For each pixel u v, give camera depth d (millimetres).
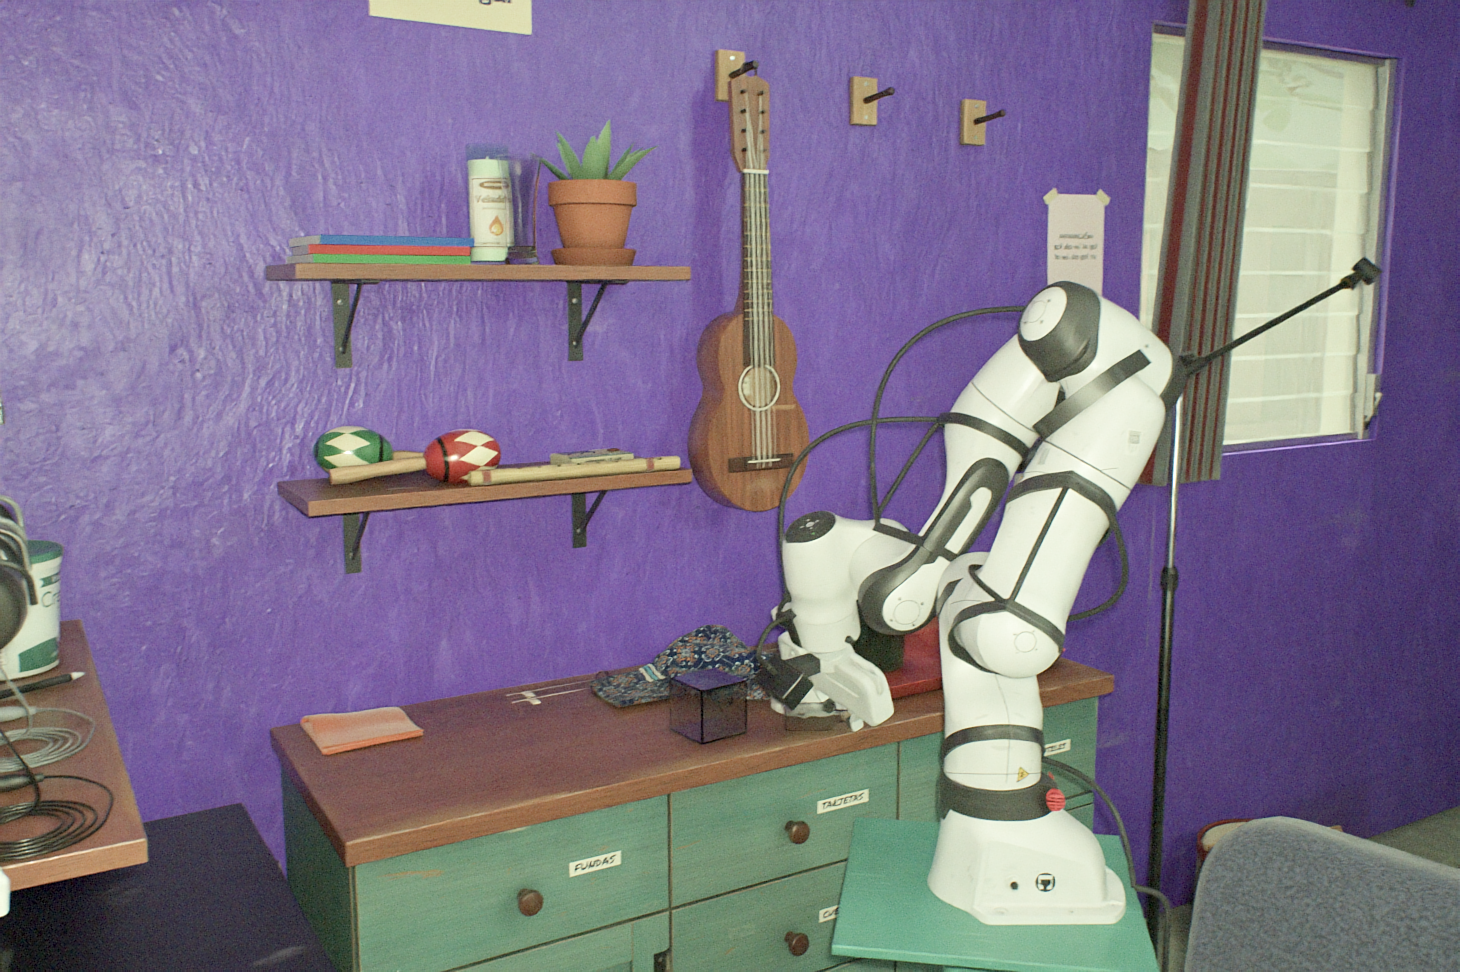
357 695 1866
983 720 1407
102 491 1659
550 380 1959
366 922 1456
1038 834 1411
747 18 2055
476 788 1565
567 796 1546
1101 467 1358
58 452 1627
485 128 1858
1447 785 3430
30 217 1579
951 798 1437
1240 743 2949
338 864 1509
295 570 1798
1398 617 3212
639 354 2032
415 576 1889
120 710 1704
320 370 1781
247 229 1709
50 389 1614
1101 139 2486
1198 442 2647
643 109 1982
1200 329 2596
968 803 1418
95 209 1614
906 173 2256
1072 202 2466
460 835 1480
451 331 1870
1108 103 2483
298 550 1797
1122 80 2495
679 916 1676
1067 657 2620
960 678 1452
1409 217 3026
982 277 2376
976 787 1418
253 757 1801
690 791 1660
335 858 1521
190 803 1765
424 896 1488
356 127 1765
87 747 1153
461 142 1842
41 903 1389
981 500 1529
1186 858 2900
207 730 1764
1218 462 2691
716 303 2092
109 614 1682
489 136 1862
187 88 1651
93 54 1592
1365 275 2350
